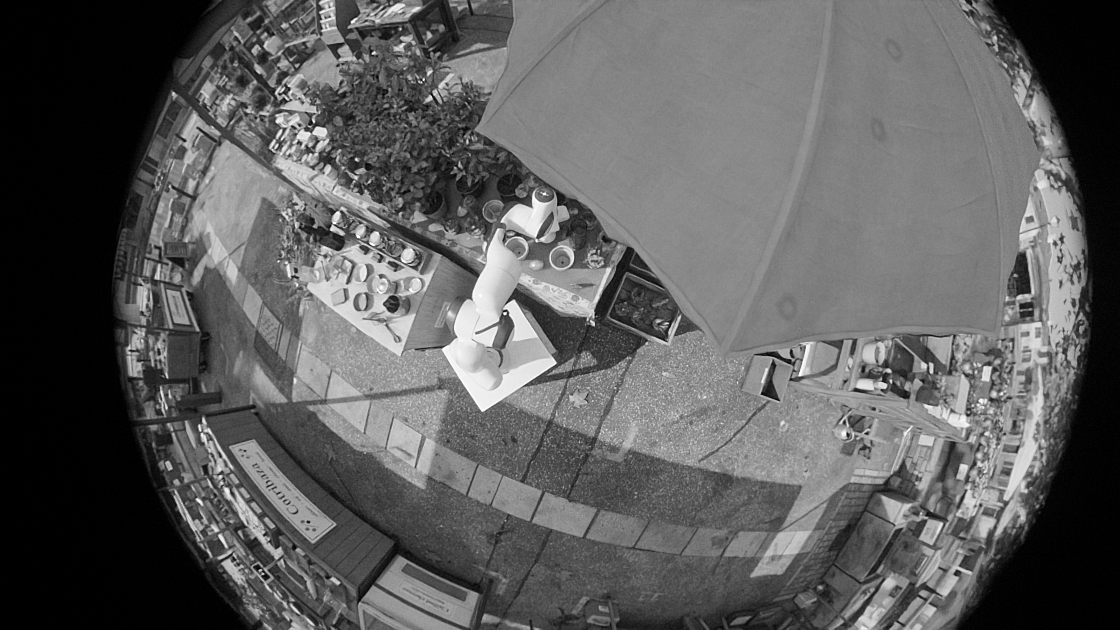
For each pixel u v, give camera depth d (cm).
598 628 140.0
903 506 151.0
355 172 124.6
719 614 171.9
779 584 182.4
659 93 36.4
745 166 33.2
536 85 44.7
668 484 192.0
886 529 152.7
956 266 23.1
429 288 115.7
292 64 187.5
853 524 201.6
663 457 194.7
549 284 128.9
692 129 36.4
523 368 139.2
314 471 153.0
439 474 174.7
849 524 200.3
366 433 170.5
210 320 141.6
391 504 162.9
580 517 181.8
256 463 96.4
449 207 128.4
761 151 31.3
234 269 160.7
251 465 89.2
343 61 200.4
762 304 36.4
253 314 162.0
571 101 43.6
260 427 133.9
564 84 42.6
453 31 209.5
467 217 128.7
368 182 124.9
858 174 26.2
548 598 164.0
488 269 78.3
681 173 39.4
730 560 184.9
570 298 129.1
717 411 203.4
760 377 190.4
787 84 25.9
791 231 31.7
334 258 107.7
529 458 184.9
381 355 181.7
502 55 228.2
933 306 27.5
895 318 31.7
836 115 24.1
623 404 197.3
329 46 166.6
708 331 42.0
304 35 140.3
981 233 18.3
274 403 154.9
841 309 34.7
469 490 176.2
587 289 130.2
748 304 36.6
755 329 38.2
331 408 167.9
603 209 48.1
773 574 184.5
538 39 46.3
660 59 34.5
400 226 129.2
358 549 113.0
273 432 148.8
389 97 85.5
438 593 123.8
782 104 27.4
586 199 48.5
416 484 170.1
